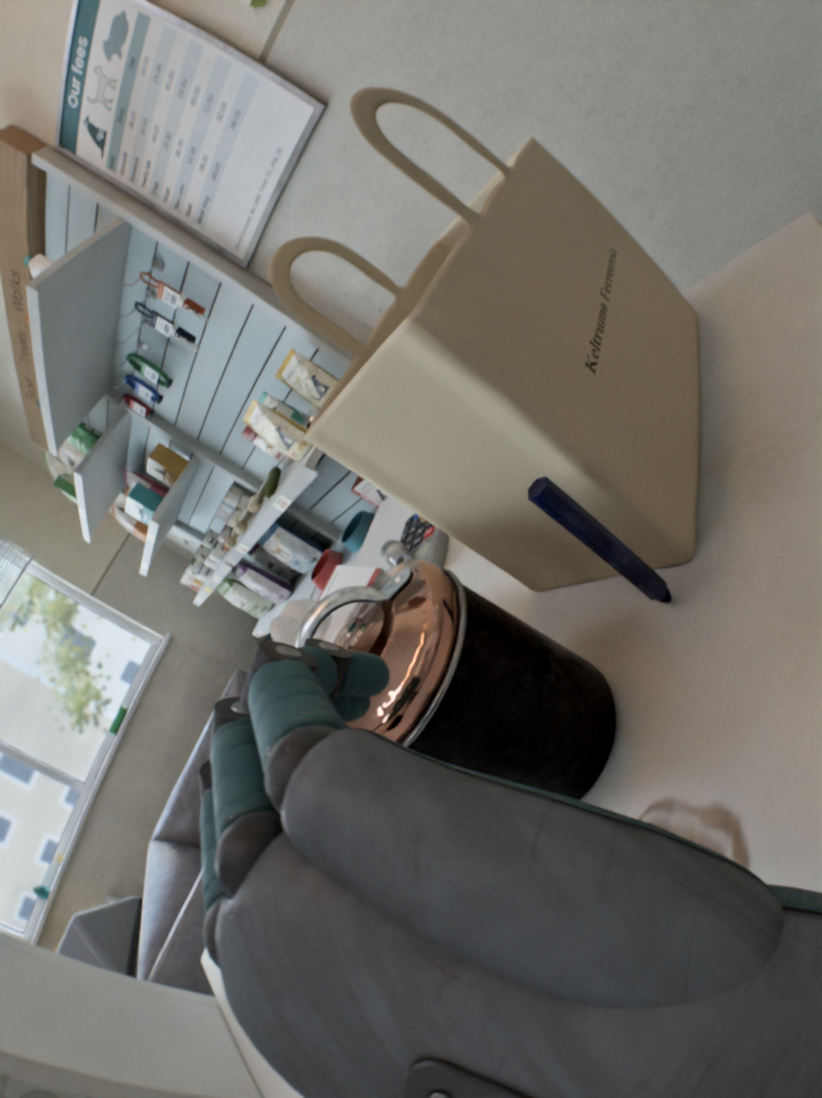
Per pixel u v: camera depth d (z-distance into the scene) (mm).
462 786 54
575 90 572
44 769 2053
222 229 938
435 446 263
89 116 726
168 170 828
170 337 1254
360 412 259
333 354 1116
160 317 1116
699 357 352
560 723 223
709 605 242
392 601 227
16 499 2302
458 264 212
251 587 2055
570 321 251
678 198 660
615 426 249
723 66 465
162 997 352
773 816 156
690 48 462
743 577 232
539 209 270
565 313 250
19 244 989
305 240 341
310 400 1175
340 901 50
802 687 176
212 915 66
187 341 1149
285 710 72
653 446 267
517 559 343
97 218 946
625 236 334
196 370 1346
